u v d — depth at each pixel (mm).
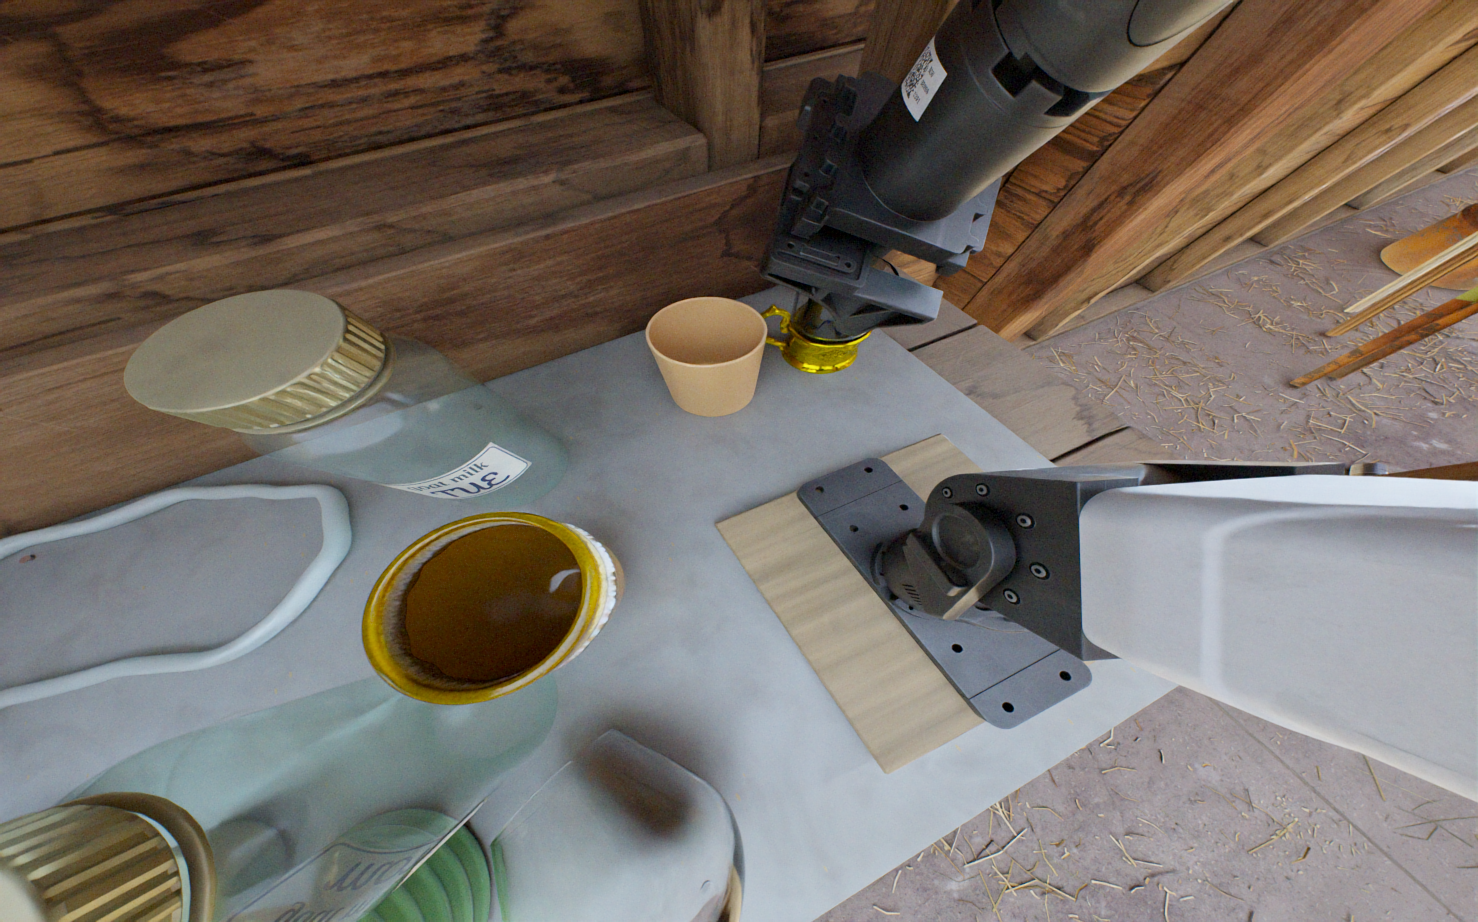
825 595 219
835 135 144
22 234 200
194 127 192
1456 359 1160
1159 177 388
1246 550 62
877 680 199
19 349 188
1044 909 654
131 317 194
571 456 283
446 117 226
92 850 72
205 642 230
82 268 186
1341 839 683
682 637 224
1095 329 1259
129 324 197
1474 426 1054
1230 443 1052
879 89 142
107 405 209
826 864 177
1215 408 1105
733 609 230
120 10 157
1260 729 759
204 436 252
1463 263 973
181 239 194
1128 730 765
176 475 271
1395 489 64
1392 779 718
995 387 302
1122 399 1129
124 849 74
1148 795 718
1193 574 67
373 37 189
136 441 235
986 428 283
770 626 225
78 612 241
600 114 245
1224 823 697
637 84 249
